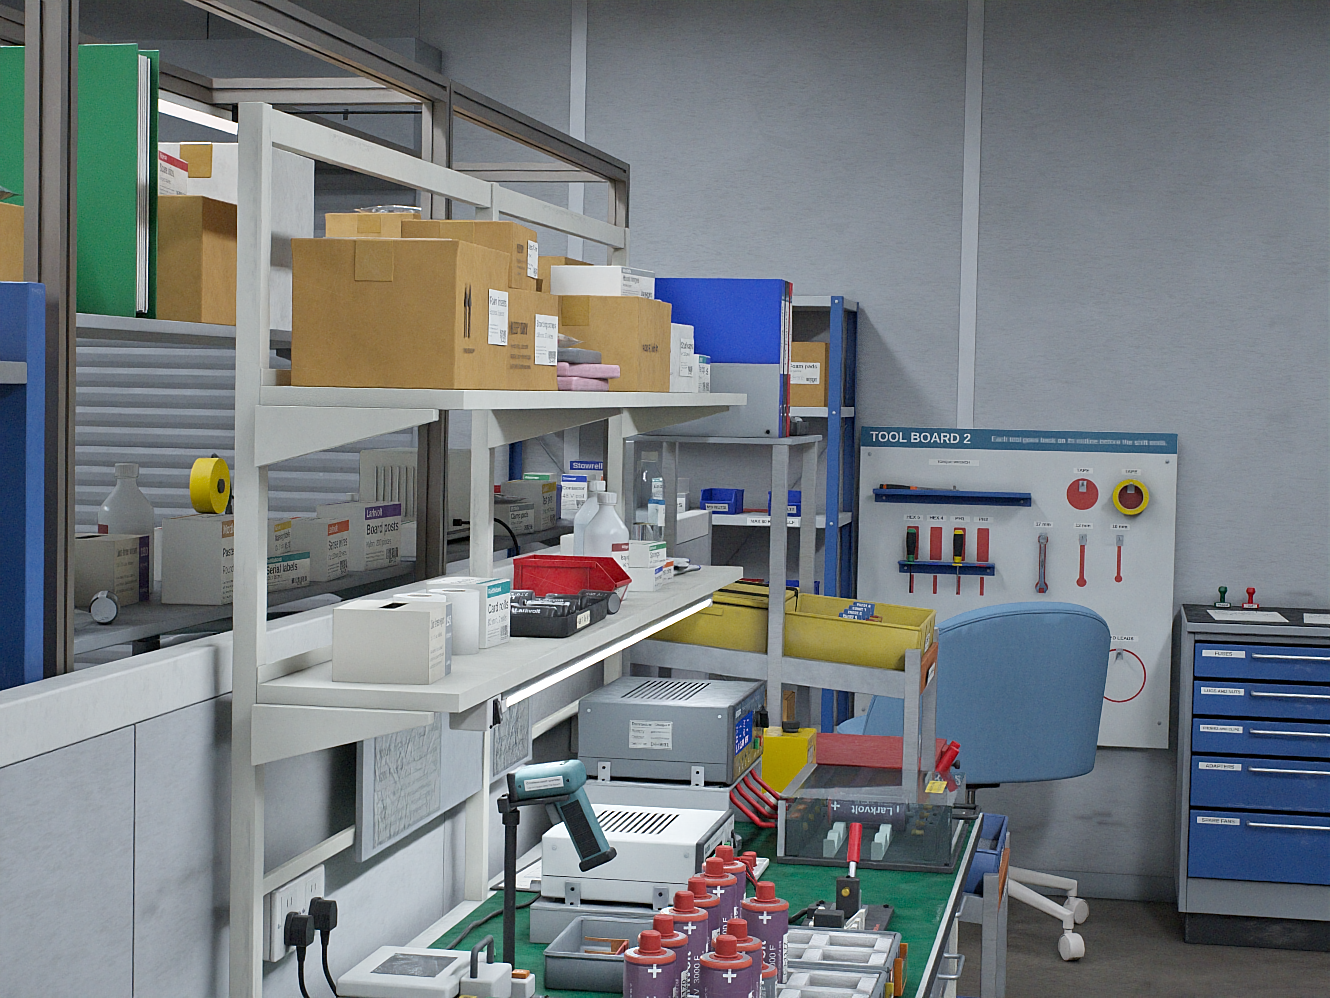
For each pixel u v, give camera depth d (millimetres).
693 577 4278
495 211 3593
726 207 7594
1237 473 7319
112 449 7998
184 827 2595
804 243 7550
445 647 2754
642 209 7648
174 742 2560
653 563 3981
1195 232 7311
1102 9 7335
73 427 2437
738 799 4342
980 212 7437
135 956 2473
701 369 4268
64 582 2434
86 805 2344
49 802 2262
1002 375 7447
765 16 7541
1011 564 7419
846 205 7518
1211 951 6767
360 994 2712
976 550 7438
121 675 2418
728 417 4648
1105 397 7387
